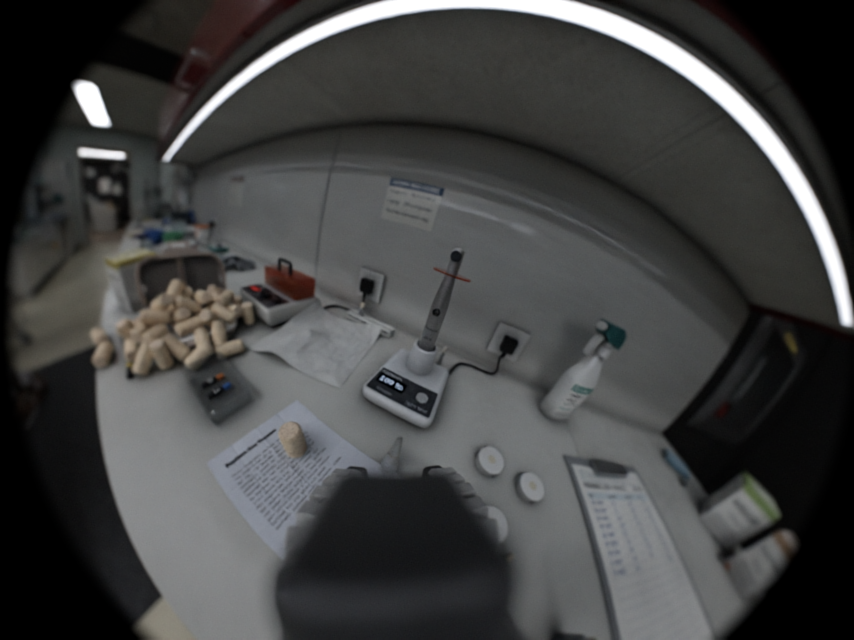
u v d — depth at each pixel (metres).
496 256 0.363
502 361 0.436
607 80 0.077
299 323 0.341
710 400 0.248
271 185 0.473
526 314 0.383
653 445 0.283
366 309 0.508
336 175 0.400
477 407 0.301
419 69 0.155
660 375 0.306
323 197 0.432
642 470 0.209
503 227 0.340
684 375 0.276
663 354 0.291
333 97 0.229
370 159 0.363
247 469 0.105
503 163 0.295
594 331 0.343
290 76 0.153
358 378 0.276
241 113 0.229
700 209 0.128
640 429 0.343
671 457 0.224
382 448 0.188
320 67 0.145
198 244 0.532
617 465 0.210
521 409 0.326
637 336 0.309
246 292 0.289
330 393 0.230
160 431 0.073
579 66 0.080
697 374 0.257
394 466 0.153
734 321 0.176
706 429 0.265
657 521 0.106
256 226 0.559
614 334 0.243
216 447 0.103
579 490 0.175
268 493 0.099
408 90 0.205
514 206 0.319
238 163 0.491
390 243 0.423
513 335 0.397
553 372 0.404
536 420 0.306
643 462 0.229
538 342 0.393
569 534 0.121
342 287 0.510
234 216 0.597
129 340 0.089
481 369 0.411
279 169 0.442
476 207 0.342
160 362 0.111
